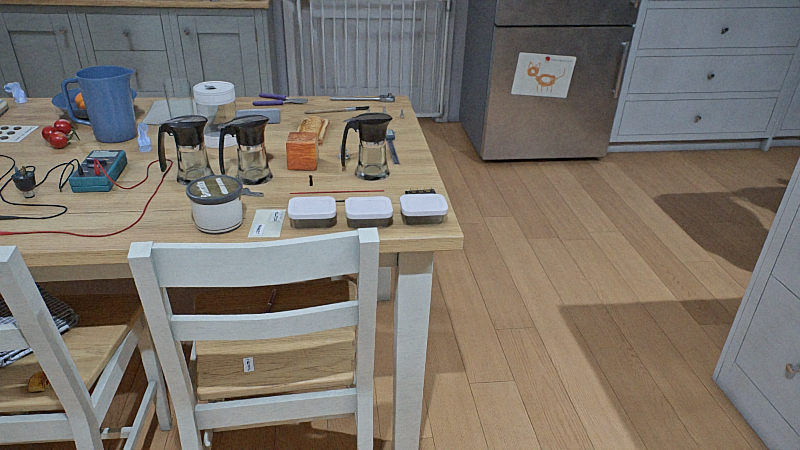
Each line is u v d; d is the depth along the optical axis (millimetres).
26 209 1283
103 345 1363
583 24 3001
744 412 1827
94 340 1377
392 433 1668
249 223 1256
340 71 3783
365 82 3836
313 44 3538
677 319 2226
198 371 1300
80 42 3045
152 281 982
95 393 1274
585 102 3211
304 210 1222
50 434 1231
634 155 3520
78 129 1668
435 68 3795
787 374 1649
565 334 2135
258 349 1362
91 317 1446
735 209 2974
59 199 1324
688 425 1799
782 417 1675
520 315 2220
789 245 1623
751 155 3554
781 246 1651
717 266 2536
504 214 2876
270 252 982
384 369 1963
